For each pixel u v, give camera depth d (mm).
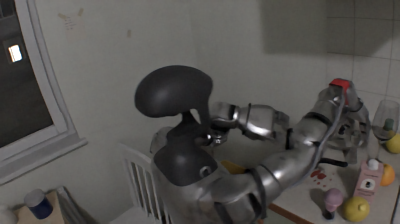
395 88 687
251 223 337
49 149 1025
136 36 1197
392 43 639
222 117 502
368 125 519
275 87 1139
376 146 686
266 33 1048
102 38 1068
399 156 607
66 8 901
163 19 1287
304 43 922
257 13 1037
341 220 465
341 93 448
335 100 442
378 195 498
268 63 1113
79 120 1075
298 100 1063
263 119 500
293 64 1007
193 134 408
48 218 773
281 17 952
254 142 1426
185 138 402
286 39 981
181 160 403
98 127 1158
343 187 561
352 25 729
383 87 723
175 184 385
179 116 1541
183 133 428
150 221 1069
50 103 1030
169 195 407
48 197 902
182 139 401
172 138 412
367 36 702
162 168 423
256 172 351
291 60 1007
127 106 1257
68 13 915
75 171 1103
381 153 646
